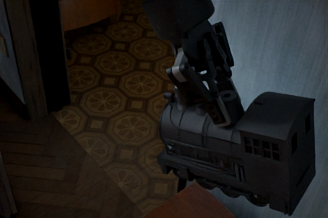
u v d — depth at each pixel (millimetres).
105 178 1511
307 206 655
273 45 583
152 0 470
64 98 1762
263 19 579
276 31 570
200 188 756
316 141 590
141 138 1666
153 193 1471
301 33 540
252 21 595
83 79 1927
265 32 585
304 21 530
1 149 1591
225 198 824
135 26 2290
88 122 1719
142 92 1877
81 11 2025
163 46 2157
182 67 460
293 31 548
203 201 735
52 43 1562
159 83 1930
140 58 2070
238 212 808
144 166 1560
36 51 1541
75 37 2183
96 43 2150
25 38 1480
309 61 547
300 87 575
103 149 1613
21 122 1703
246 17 601
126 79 1941
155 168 1555
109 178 1511
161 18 474
